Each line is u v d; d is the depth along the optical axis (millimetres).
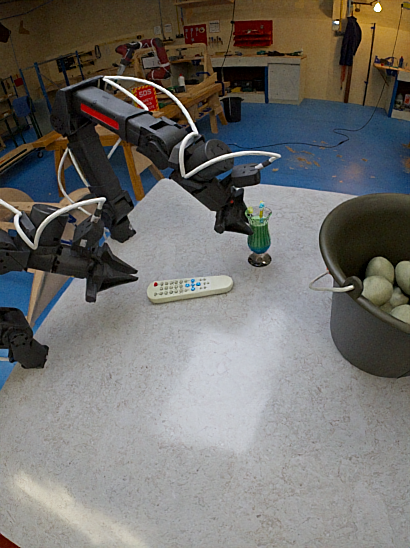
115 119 431
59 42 4487
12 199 2114
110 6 3781
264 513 355
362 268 567
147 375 506
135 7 3835
